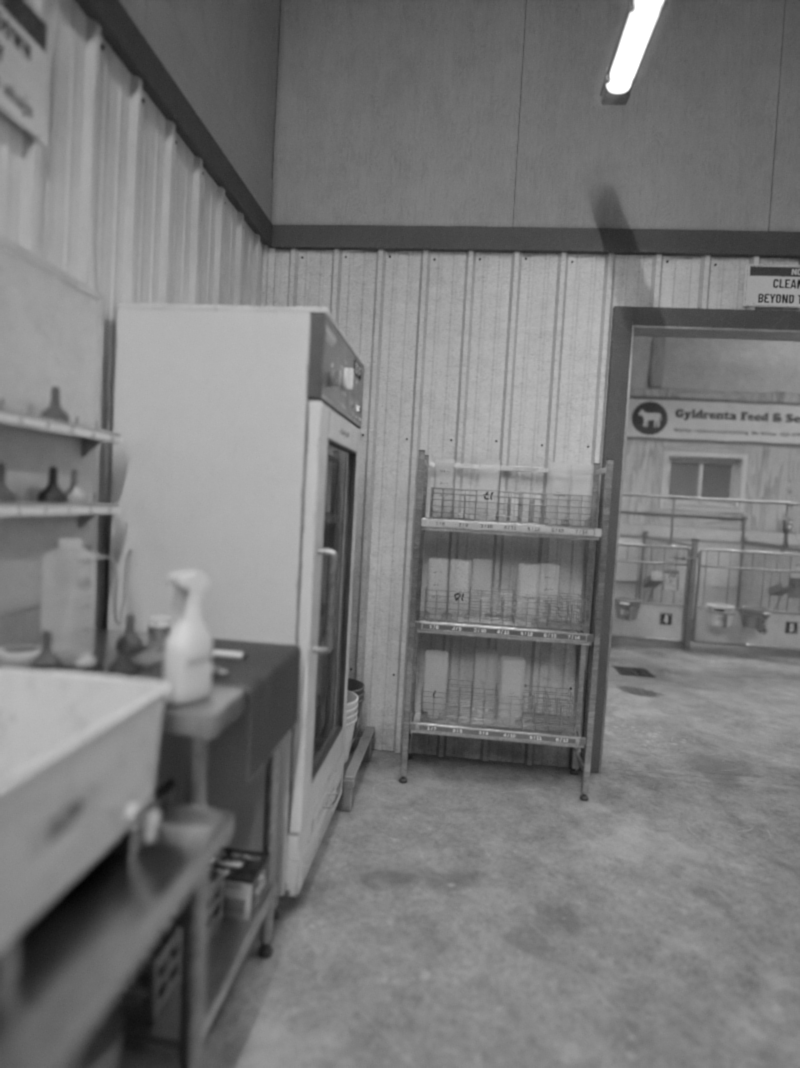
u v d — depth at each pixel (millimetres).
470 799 2808
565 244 3046
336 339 1936
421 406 3192
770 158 2948
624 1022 1604
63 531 1692
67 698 1147
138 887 979
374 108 3128
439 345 3172
